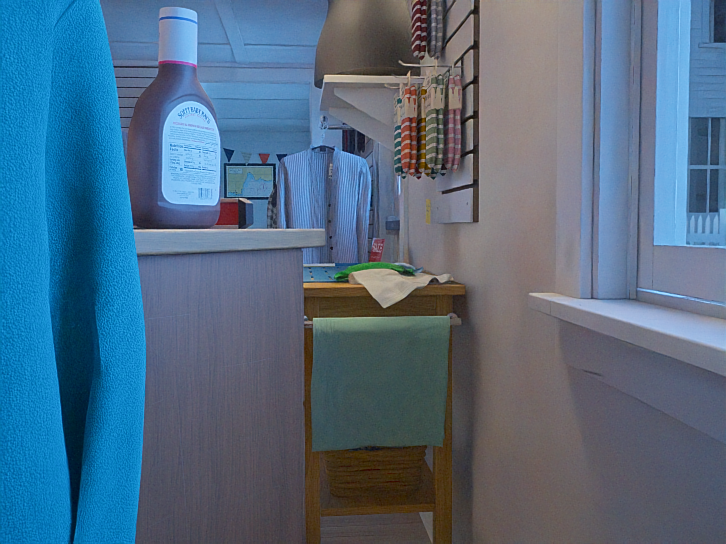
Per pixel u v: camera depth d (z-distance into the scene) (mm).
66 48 403
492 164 1466
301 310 905
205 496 756
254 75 5507
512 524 1352
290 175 3428
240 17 4323
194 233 712
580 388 1017
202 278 744
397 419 1551
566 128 1012
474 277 1626
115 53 5198
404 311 1631
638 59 931
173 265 707
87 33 410
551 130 1123
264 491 846
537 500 1207
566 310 908
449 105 1589
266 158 9190
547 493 1158
